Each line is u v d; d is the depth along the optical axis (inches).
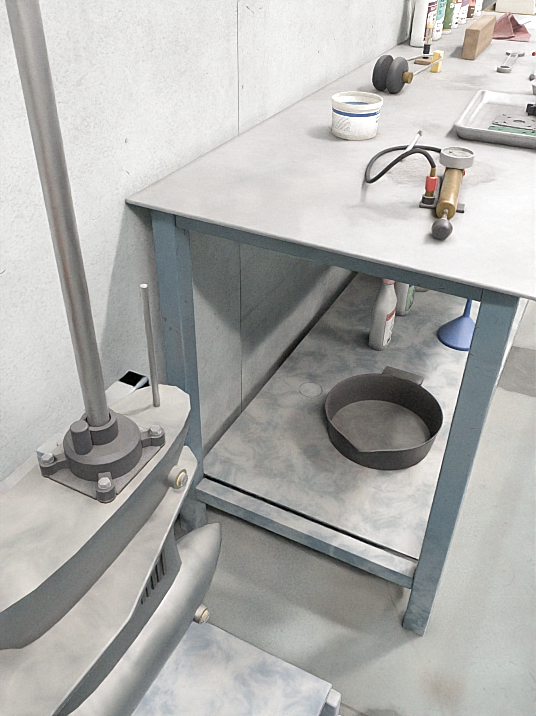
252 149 53.65
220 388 68.41
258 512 59.61
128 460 26.14
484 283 36.32
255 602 59.90
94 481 26.01
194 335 53.23
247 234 43.63
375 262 38.73
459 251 39.39
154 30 43.01
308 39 63.74
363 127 55.11
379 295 76.44
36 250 39.08
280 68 60.25
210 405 67.38
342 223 42.38
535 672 54.93
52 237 21.11
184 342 52.05
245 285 66.75
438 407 66.49
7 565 22.99
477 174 49.73
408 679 54.31
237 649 47.45
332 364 77.48
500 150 54.21
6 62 33.45
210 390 66.36
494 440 77.61
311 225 42.07
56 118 19.07
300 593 60.71
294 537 58.75
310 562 63.47
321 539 57.27
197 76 48.84
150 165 46.75
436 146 54.82
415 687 53.78
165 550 33.68
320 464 64.26
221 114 53.36
